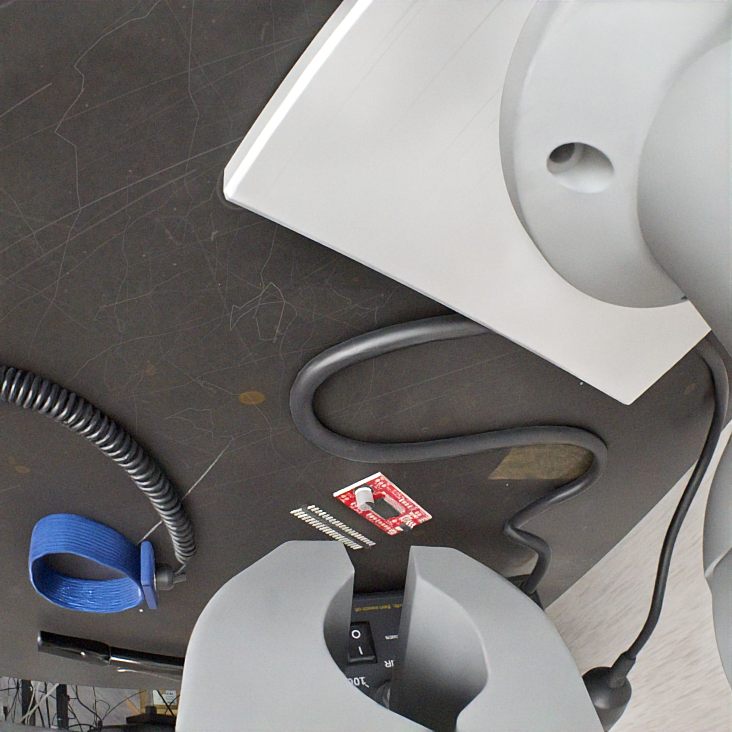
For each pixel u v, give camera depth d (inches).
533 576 10.12
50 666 13.90
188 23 3.65
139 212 4.78
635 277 4.73
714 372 8.04
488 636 3.80
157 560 9.38
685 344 6.82
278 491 8.34
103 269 5.11
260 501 8.46
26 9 3.13
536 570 10.02
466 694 3.88
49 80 3.65
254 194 4.34
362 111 4.00
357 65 3.71
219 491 8.09
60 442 6.74
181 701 2.91
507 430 8.17
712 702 11.43
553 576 13.83
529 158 4.06
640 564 15.67
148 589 8.35
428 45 3.67
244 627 3.74
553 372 7.52
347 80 3.79
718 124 2.85
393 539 10.16
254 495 8.31
